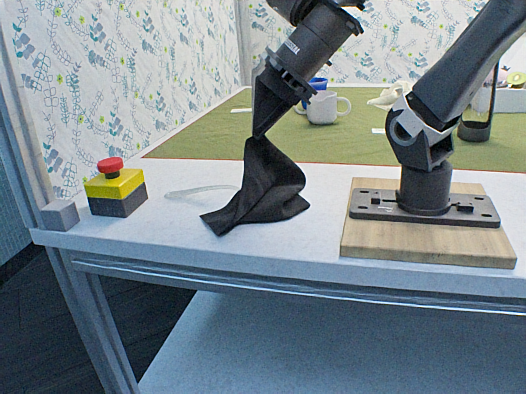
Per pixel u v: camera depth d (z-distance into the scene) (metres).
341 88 1.331
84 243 0.556
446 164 0.474
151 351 1.280
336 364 0.900
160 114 0.947
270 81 0.515
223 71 1.311
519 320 0.426
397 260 0.439
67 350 1.294
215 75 1.250
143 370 1.207
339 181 0.648
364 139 0.829
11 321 1.436
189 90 1.085
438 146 0.492
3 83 0.476
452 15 1.209
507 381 0.793
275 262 0.473
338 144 0.811
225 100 1.285
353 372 0.874
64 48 0.625
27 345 1.318
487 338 0.913
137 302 1.514
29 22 0.547
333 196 0.601
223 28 1.284
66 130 0.650
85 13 0.663
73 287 0.628
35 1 0.552
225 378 0.888
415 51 1.297
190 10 1.050
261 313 1.080
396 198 0.498
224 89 1.331
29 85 0.563
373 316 1.031
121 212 0.583
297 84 0.504
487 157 0.697
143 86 0.867
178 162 0.788
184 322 1.068
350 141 0.823
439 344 0.917
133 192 0.599
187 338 1.012
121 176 0.596
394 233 0.463
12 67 0.487
